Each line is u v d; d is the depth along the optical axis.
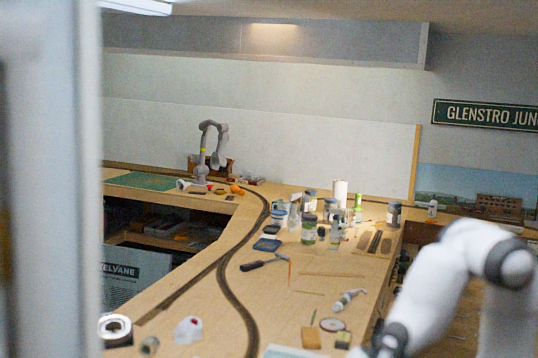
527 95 3.595
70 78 0.659
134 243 4.896
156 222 4.540
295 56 3.273
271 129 4.227
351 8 2.537
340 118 4.025
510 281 0.967
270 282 2.326
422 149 3.888
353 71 3.953
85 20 0.662
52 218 0.659
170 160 4.585
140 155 4.677
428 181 3.905
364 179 4.049
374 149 3.983
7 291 0.603
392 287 3.045
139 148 4.668
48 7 0.610
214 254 2.624
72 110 0.669
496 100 3.664
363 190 4.067
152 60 4.494
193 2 2.677
